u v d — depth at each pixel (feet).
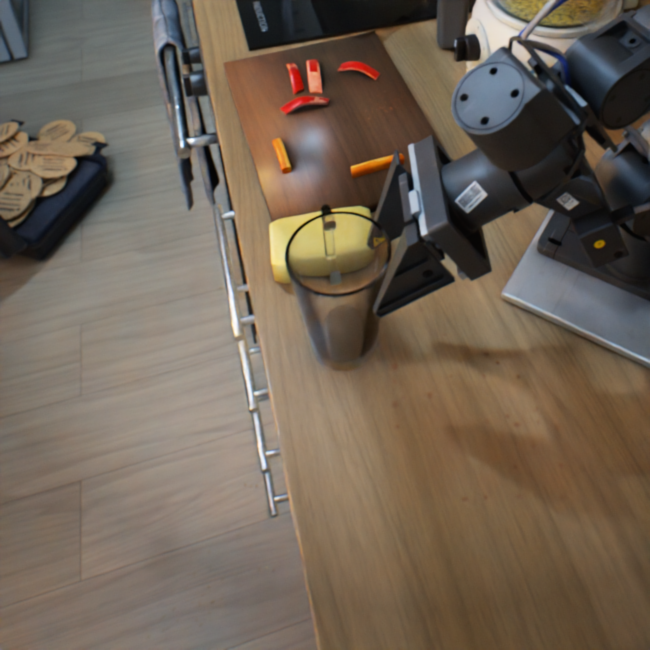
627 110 2.046
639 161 2.379
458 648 1.837
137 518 4.868
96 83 8.144
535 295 2.566
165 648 4.347
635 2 3.368
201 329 5.913
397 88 3.351
